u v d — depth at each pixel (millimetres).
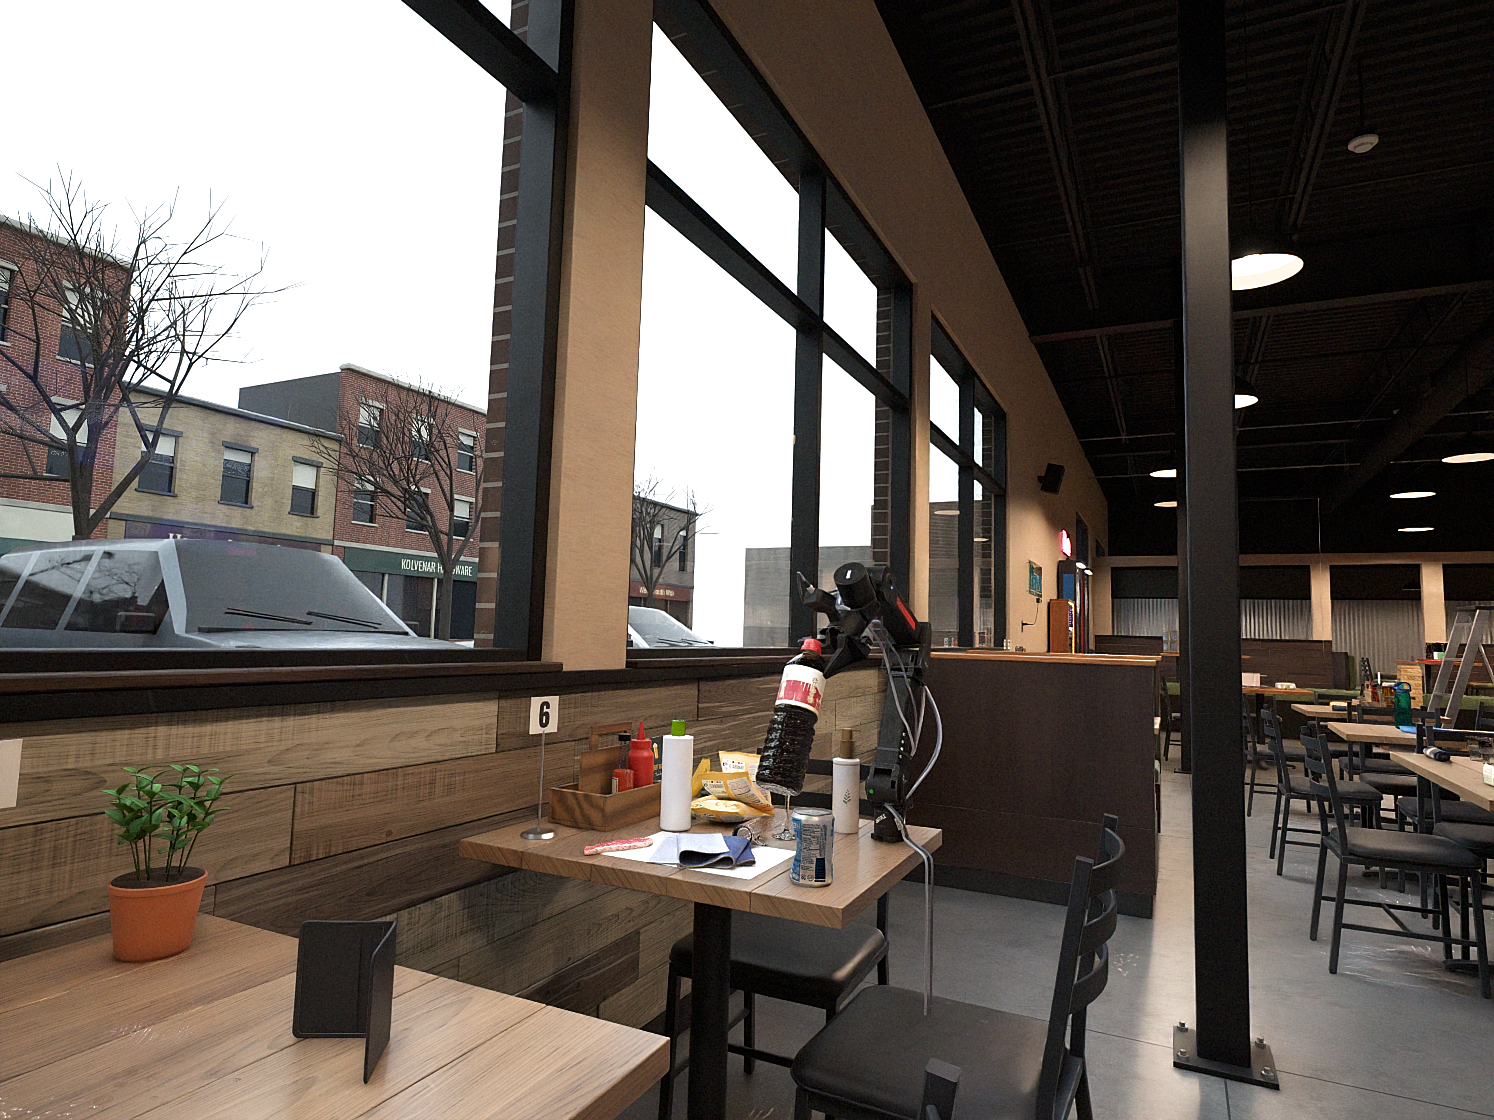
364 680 1491
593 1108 726
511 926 1834
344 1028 822
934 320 5402
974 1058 1413
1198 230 2566
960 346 5995
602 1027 859
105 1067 753
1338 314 9450
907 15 4832
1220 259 2532
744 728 2840
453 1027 849
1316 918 3386
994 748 3950
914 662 1767
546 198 2065
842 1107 1348
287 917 1373
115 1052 780
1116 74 5590
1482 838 3222
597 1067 780
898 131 4630
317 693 1407
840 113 3807
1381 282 7543
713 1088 1625
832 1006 1734
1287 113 5936
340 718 1469
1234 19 5058
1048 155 6535
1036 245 8024
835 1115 1352
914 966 3010
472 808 1735
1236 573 2437
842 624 1549
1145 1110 2116
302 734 1405
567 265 2081
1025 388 8556
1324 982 2965
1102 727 3755
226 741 1292
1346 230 7557
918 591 4847
